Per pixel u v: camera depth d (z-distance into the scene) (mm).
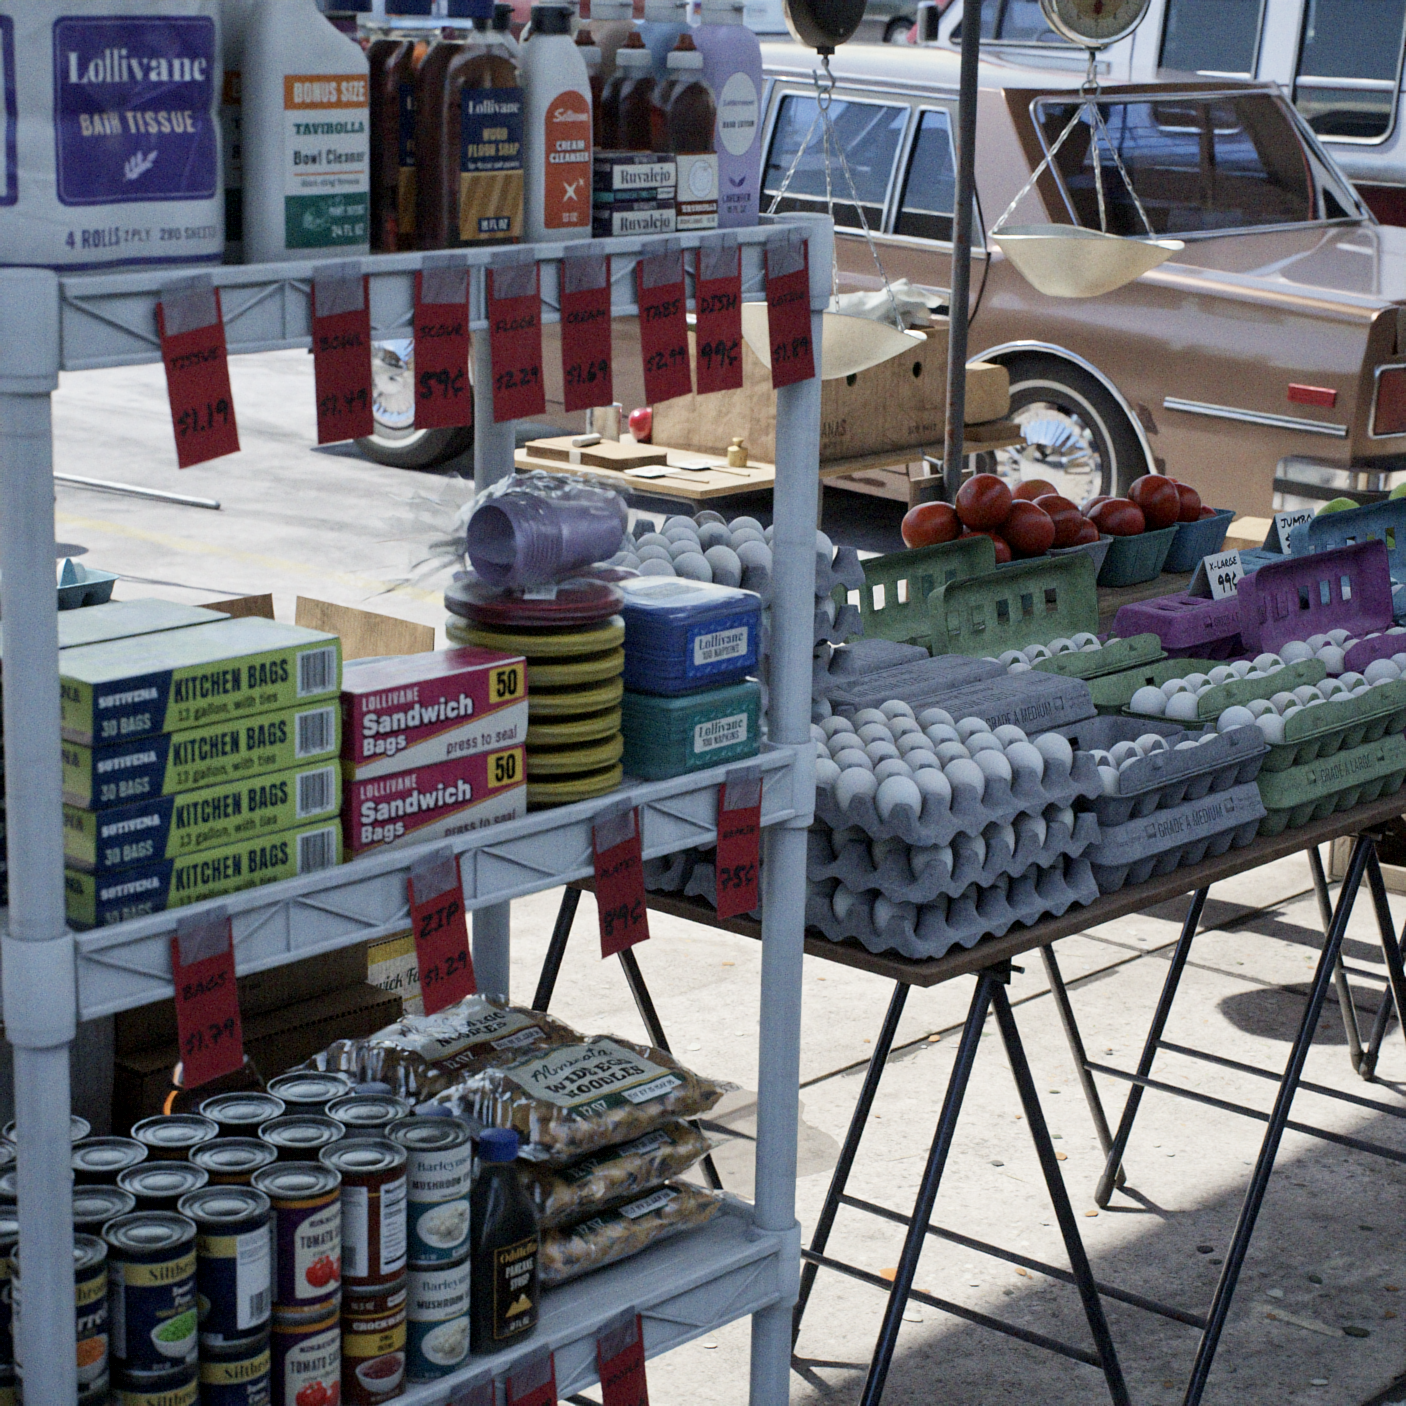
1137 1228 4250
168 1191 2400
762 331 5326
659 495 6462
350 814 2366
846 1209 4291
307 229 2240
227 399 2172
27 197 2107
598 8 2661
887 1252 4153
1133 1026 5051
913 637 3731
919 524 4062
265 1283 2375
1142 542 4266
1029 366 8467
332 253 2261
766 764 2683
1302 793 3412
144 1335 2302
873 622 3821
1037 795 3048
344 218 2263
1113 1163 4316
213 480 9891
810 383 2652
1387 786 3572
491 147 2359
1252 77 11130
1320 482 7865
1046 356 8440
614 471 6520
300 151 2225
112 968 2189
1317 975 3550
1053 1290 4047
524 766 2493
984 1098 4718
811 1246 3840
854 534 9232
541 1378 2598
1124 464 8312
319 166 2238
